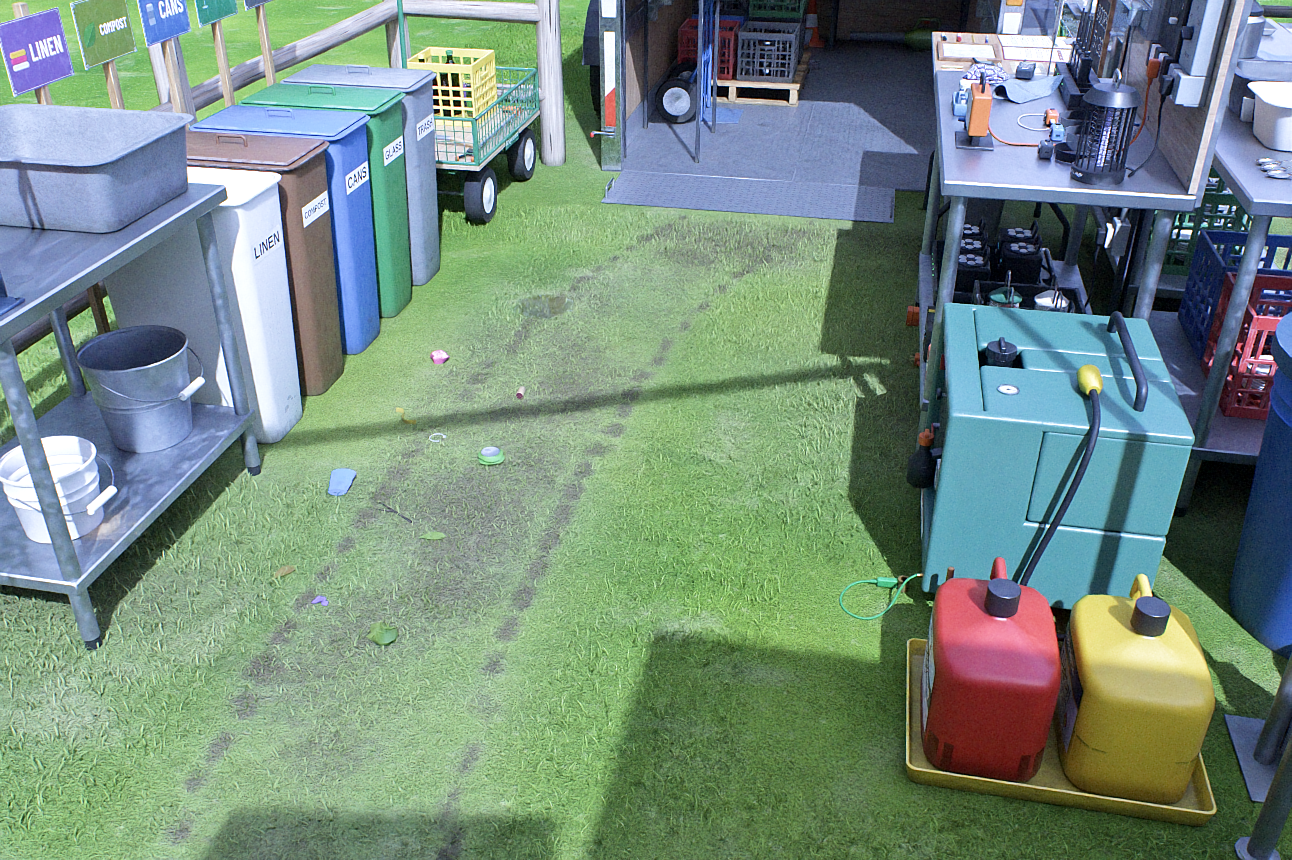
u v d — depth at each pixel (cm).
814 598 279.4
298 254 342.0
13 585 256.4
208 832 218.6
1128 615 227.5
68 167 250.4
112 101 340.1
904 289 443.7
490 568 289.0
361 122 367.1
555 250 478.6
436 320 418.6
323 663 259.5
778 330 411.1
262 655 261.8
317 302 355.7
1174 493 244.6
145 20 348.2
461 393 370.3
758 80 677.2
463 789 227.8
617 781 229.6
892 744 238.4
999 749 223.7
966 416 245.6
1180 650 220.2
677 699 249.7
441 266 463.3
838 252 472.8
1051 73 437.0
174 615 274.0
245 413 317.6
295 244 340.1
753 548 297.6
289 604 277.6
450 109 529.1
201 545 298.5
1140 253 385.9
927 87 714.5
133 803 224.6
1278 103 288.6
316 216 346.9
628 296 437.6
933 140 614.6
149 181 268.8
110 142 287.8
